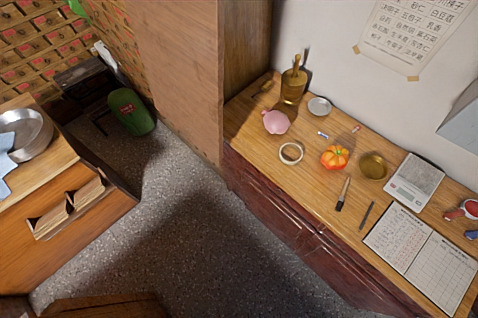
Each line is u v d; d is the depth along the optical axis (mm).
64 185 1195
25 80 1762
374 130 966
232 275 1510
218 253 1579
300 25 892
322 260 1112
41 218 1185
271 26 987
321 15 805
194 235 1643
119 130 2118
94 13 1286
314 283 1468
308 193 843
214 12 492
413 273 698
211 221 1686
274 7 923
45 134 955
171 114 1014
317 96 1064
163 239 1637
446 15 577
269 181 999
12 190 908
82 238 1548
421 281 688
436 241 739
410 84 742
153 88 995
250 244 1599
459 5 551
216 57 573
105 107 1934
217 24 507
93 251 1616
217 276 1511
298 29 910
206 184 1827
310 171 885
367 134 955
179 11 574
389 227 765
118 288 1499
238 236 1628
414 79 722
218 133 796
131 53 1353
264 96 1076
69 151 985
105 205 1515
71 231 1434
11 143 943
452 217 758
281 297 1439
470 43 580
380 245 740
